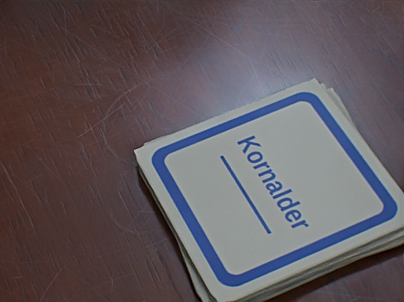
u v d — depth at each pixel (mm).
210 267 451
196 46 548
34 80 544
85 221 483
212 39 550
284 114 502
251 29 552
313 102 505
